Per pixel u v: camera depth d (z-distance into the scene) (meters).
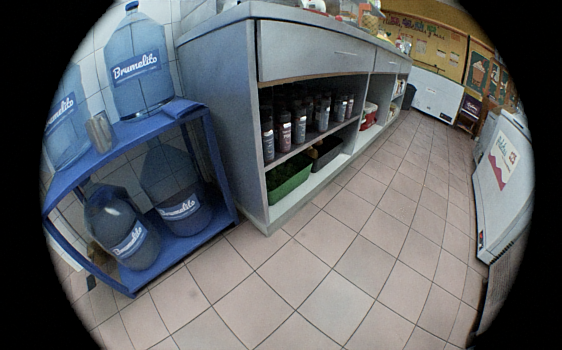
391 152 1.486
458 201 1.006
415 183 1.166
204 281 0.675
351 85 0.956
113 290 0.527
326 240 0.849
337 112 0.855
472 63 2.080
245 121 0.483
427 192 1.091
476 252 0.665
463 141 1.923
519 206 0.334
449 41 2.256
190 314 0.553
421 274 0.661
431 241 0.792
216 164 0.641
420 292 0.593
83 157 0.335
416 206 0.996
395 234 0.853
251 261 0.765
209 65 0.471
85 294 0.419
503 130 0.644
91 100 0.398
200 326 0.521
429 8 1.538
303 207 1.005
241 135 0.539
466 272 0.594
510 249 0.347
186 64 0.592
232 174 0.769
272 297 0.643
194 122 0.837
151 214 0.858
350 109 0.898
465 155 1.580
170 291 0.613
